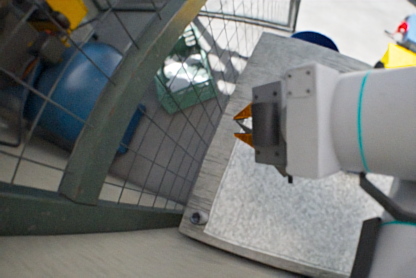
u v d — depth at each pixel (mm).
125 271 174
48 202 144
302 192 448
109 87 212
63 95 622
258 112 238
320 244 424
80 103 692
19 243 106
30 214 124
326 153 168
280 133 242
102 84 757
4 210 98
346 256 419
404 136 125
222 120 484
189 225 429
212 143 471
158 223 407
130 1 1598
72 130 725
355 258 174
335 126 164
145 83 246
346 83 161
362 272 157
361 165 169
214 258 366
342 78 169
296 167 181
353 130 153
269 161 263
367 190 180
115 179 1065
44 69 588
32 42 511
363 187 184
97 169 207
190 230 426
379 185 456
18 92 525
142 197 828
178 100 1343
